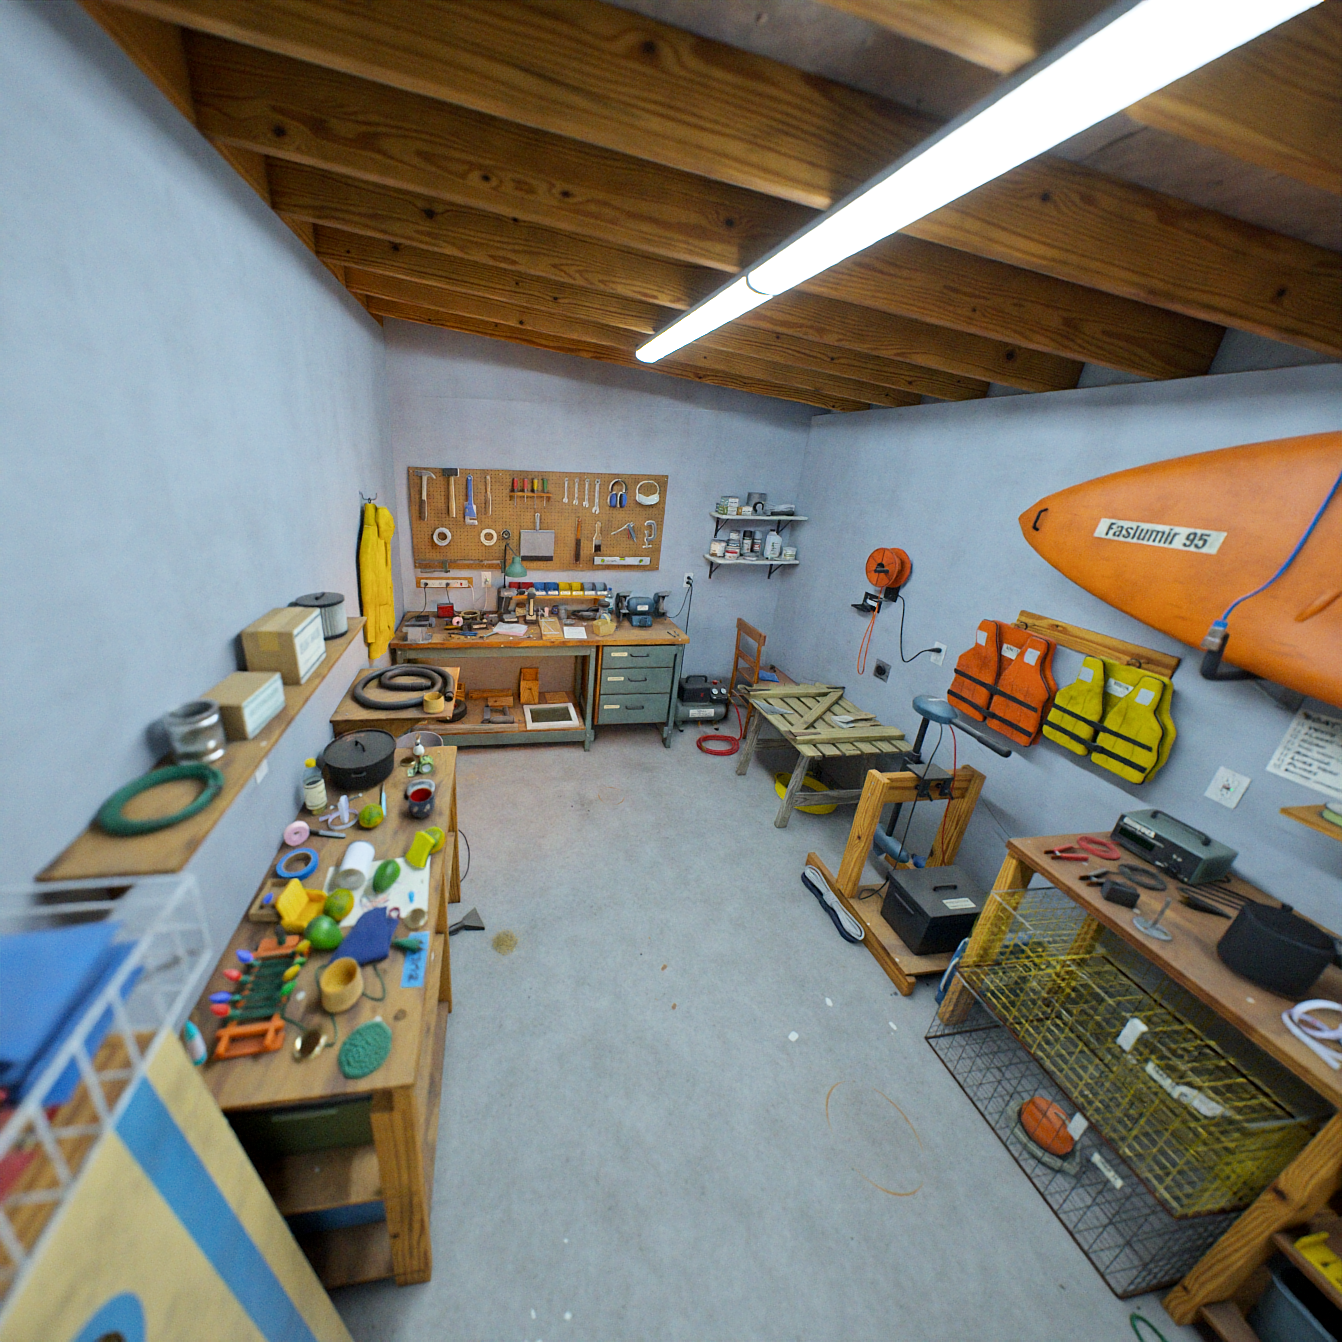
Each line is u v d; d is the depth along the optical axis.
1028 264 1.120
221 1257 0.804
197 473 1.139
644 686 3.422
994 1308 1.274
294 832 1.544
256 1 0.808
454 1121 1.588
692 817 2.962
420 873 1.473
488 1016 1.885
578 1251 1.339
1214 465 1.402
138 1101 0.693
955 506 2.461
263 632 1.264
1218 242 1.139
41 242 0.751
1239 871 1.527
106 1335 0.664
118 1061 0.715
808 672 3.635
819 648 3.508
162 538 1.018
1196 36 0.522
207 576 1.175
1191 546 1.422
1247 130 0.694
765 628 4.113
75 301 0.811
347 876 1.395
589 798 3.090
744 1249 1.354
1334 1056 1.057
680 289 1.749
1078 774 1.949
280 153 1.192
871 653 3.021
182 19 0.819
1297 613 1.250
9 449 0.699
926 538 2.628
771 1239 1.373
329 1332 1.078
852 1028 1.891
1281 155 0.720
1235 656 1.341
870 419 3.014
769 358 2.255
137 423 0.949
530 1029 1.848
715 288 1.762
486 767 3.352
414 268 1.962
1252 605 1.308
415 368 3.143
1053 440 2.026
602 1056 1.774
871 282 1.447
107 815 0.825
